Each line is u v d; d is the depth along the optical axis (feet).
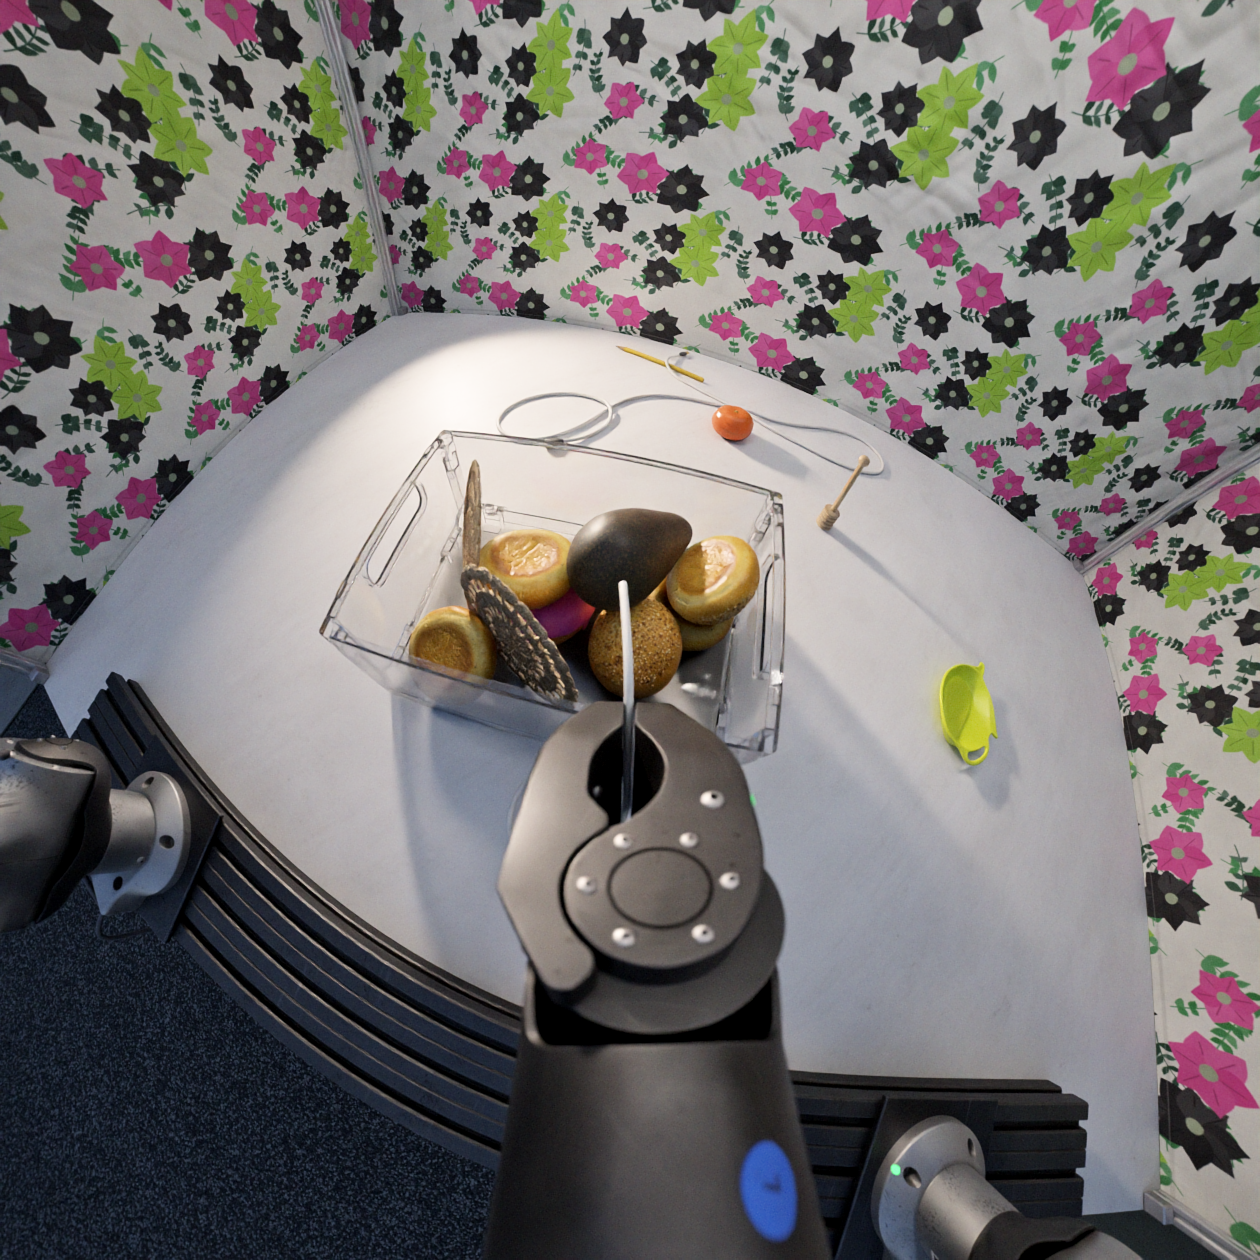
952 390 1.428
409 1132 1.562
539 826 0.311
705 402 1.703
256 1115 1.336
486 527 1.286
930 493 1.647
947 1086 0.478
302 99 0.752
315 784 0.862
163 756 0.666
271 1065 1.605
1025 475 1.500
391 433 1.503
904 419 1.726
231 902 0.559
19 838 0.242
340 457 1.429
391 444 1.468
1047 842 0.860
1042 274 0.771
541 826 0.311
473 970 0.700
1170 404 0.754
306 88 0.731
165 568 1.107
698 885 0.255
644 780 0.481
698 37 0.606
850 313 1.407
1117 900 0.714
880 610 1.268
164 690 0.881
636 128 0.963
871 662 1.170
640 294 1.772
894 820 0.934
